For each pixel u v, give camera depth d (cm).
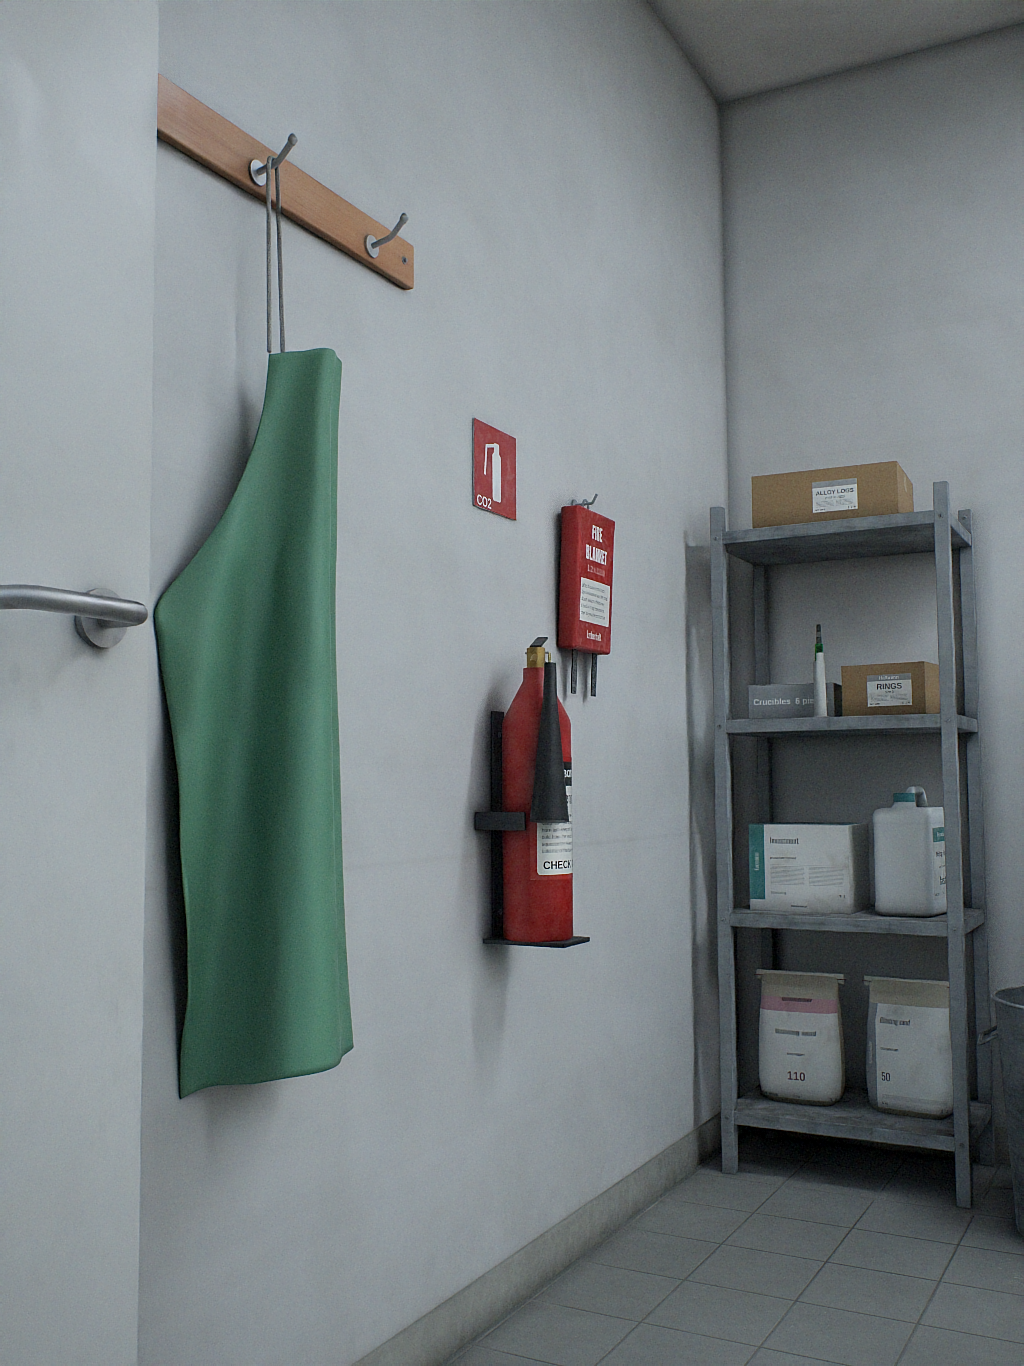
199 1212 150.6
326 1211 172.0
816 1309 212.5
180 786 146.8
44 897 104.5
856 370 321.7
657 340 295.1
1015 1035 244.1
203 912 150.4
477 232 221.1
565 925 208.8
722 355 336.6
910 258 317.2
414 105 204.4
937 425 311.3
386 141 196.6
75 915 107.2
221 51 163.2
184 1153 148.8
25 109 106.5
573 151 258.1
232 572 153.7
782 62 324.4
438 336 207.9
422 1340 189.5
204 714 150.1
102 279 112.9
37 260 106.8
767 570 329.2
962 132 313.2
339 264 184.2
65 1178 105.1
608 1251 239.6
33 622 104.8
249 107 167.7
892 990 287.7
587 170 263.9
